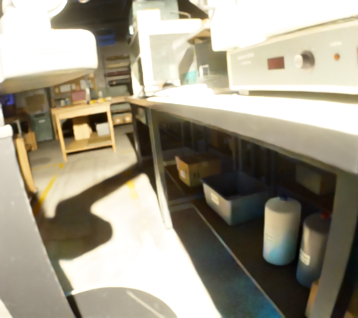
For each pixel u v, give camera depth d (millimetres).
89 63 439
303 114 278
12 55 331
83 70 440
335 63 356
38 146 6059
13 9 364
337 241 277
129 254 1533
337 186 269
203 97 817
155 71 5720
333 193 1578
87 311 778
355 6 248
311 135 230
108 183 2829
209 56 1126
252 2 462
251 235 1271
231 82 730
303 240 852
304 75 436
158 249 1562
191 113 586
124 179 2906
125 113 7660
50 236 1792
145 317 749
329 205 1436
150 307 790
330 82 378
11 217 368
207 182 1670
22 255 385
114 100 6842
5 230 361
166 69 4494
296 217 949
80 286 1260
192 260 1425
